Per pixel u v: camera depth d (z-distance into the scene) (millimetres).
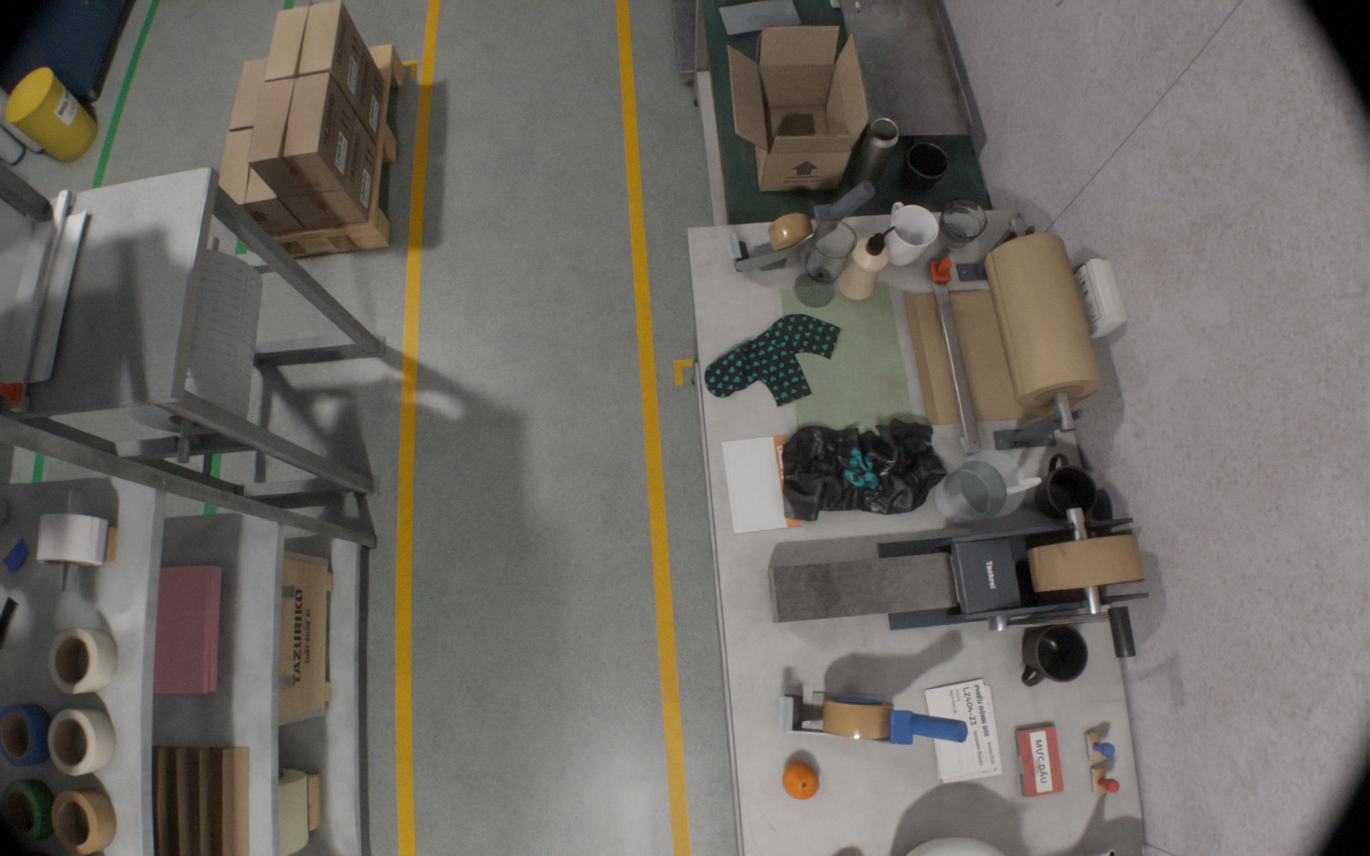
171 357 1164
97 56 2444
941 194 1479
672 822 1776
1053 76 1175
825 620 1144
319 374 2137
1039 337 1065
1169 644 996
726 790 1797
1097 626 1131
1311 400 711
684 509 2004
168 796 1317
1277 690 771
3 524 1083
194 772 1335
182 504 2028
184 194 1260
